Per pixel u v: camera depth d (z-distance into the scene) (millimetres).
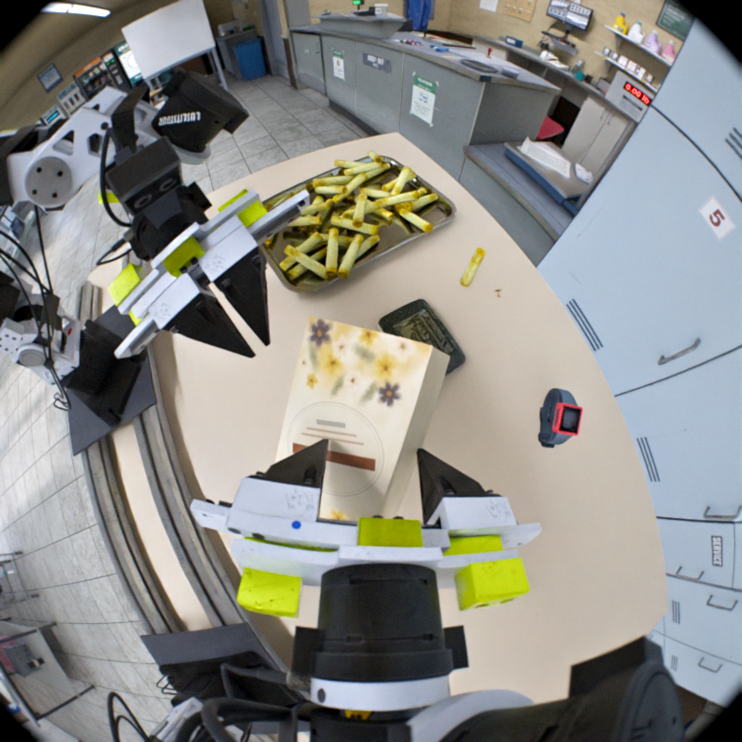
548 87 748
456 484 161
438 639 79
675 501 381
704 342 260
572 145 1636
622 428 346
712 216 155
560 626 262
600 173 693
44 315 189
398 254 429
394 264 423
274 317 400
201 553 280
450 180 487
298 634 83
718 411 251
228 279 181
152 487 295
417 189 475
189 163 151
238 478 339
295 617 107
